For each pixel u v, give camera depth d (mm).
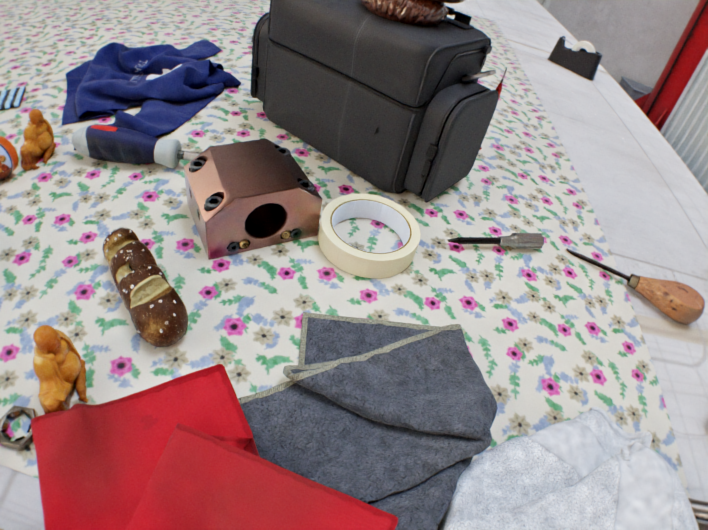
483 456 299
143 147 453
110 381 300
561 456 297
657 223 598
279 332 357
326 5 429
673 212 635
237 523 239
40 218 394
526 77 923
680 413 366
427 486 264
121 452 265
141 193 443
